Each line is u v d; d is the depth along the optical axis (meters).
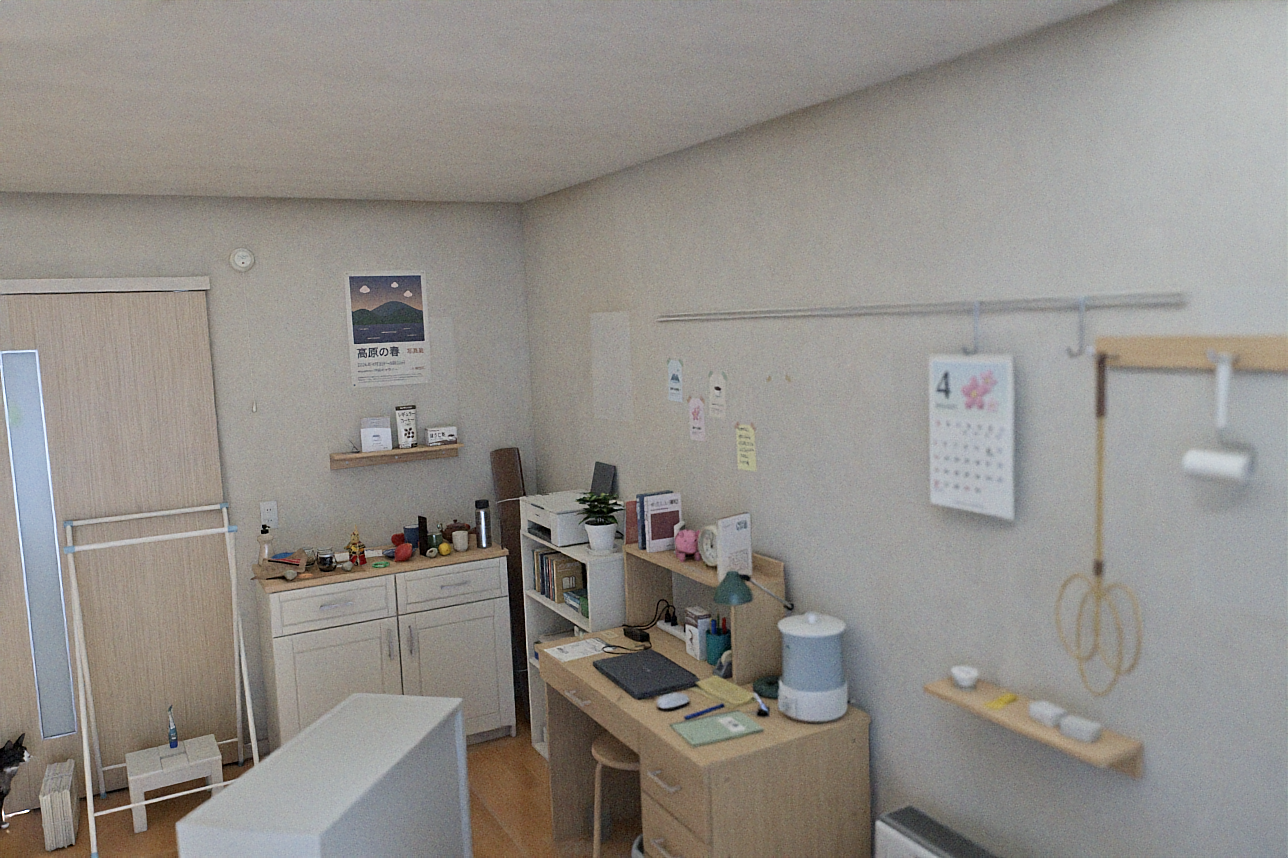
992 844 2.374
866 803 2.711
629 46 2.067
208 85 2.249
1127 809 2.035
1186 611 1.883
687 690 2.920
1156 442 1.907
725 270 3.182
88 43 1.895
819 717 2.633
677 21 1.906
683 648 3.291
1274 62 1.658
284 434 4.232
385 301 4.393
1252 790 1.799
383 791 2.392
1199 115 1.778
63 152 2.975
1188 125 1.798
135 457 3.922
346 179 3.732
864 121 2.550
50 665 3.846
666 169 3.456
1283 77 1.648
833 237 2.698
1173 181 1.832
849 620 2.779
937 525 2.444
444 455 4.563
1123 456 1.973
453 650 4.177
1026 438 2.181
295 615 3.854
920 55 2.238
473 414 4.632
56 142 2.821
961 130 2.268
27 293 3.713
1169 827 1.954
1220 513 1.808
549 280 4.454
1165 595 1.918
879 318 2.564
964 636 2.396
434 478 4.565
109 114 2.498
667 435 3.614
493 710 4.285
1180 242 1.830
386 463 4.437
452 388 4.574
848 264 2.653
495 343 4.658
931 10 1.901
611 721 2.906
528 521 4.056
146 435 3.935
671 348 3.533
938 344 2.389
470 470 4.646
